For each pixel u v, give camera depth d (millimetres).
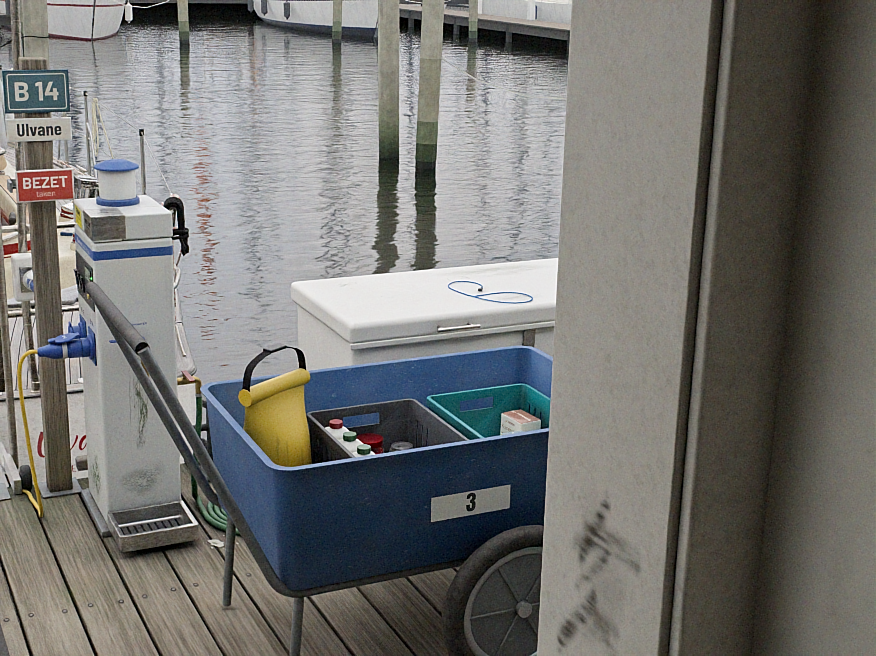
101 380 3585
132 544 3559
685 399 734
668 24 705
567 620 875
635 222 754
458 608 2850
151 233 3532
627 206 759
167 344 3637
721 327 715
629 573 798
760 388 740
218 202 13903
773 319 730
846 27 668
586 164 795
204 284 10559
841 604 716
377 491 2789
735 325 719
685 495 746
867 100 660
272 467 2678
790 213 715
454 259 11621
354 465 2741
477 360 3483
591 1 772
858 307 681
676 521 755
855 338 685
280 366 8557
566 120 823
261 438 3017
